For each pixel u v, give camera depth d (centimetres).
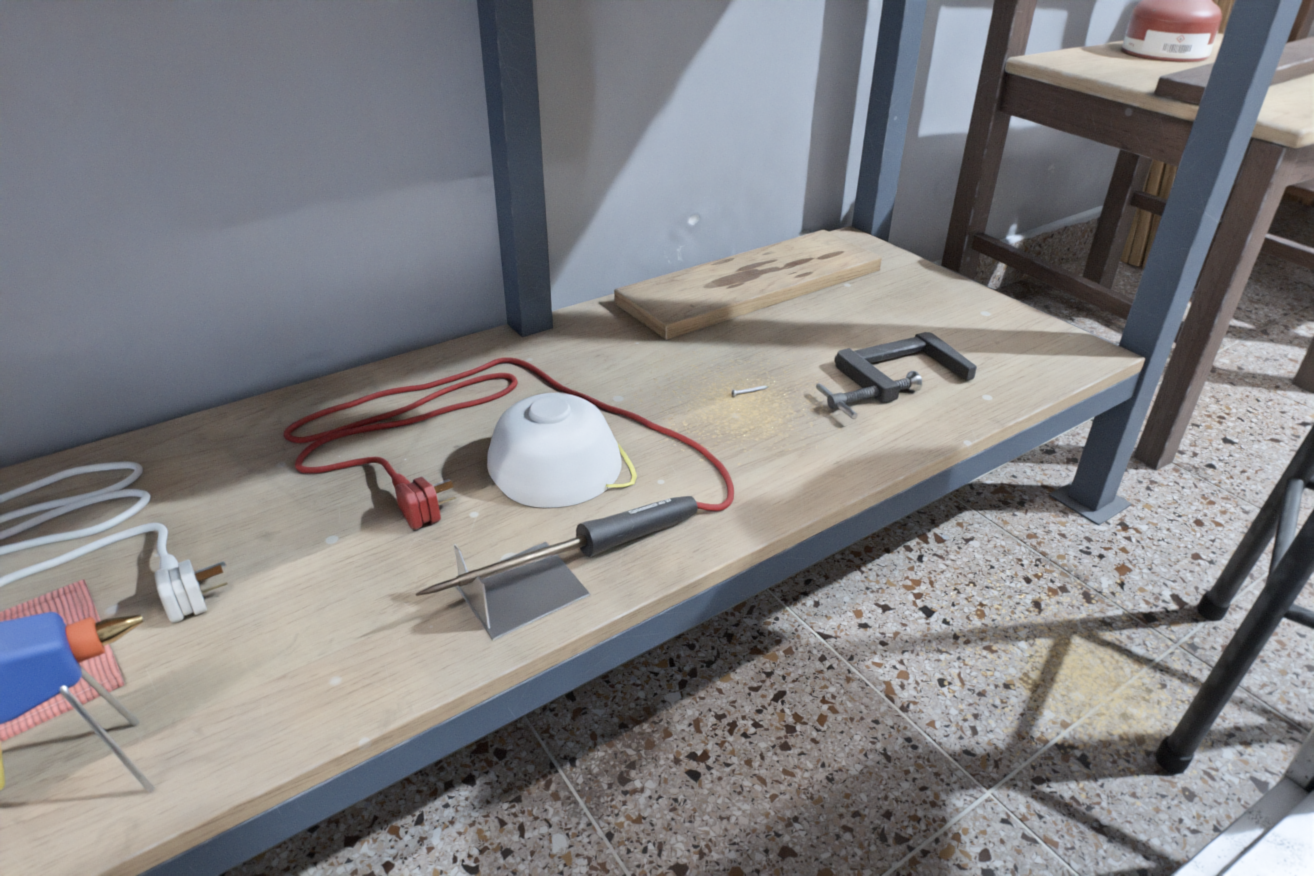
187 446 81.7
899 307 106.8
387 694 58.7
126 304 81.2
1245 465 118.2
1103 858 72.9
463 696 59.0
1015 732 82.9
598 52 96.5
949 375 93.7
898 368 94.8
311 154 84.4
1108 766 80.0
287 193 84.8
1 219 72.8
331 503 75.1
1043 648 91.3
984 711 84.9
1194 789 78.2
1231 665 72.6
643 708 84.7
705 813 75.8
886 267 116.4
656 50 100.5
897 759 80.4
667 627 68.9
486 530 72.4
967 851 73.2
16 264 74.9
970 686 87.3
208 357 87.7
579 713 84.2
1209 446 121.7
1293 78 109.4
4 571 67.9
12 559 69.0
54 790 52.7
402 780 78.1
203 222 81.7
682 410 87.6
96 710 57.4
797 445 82.8
